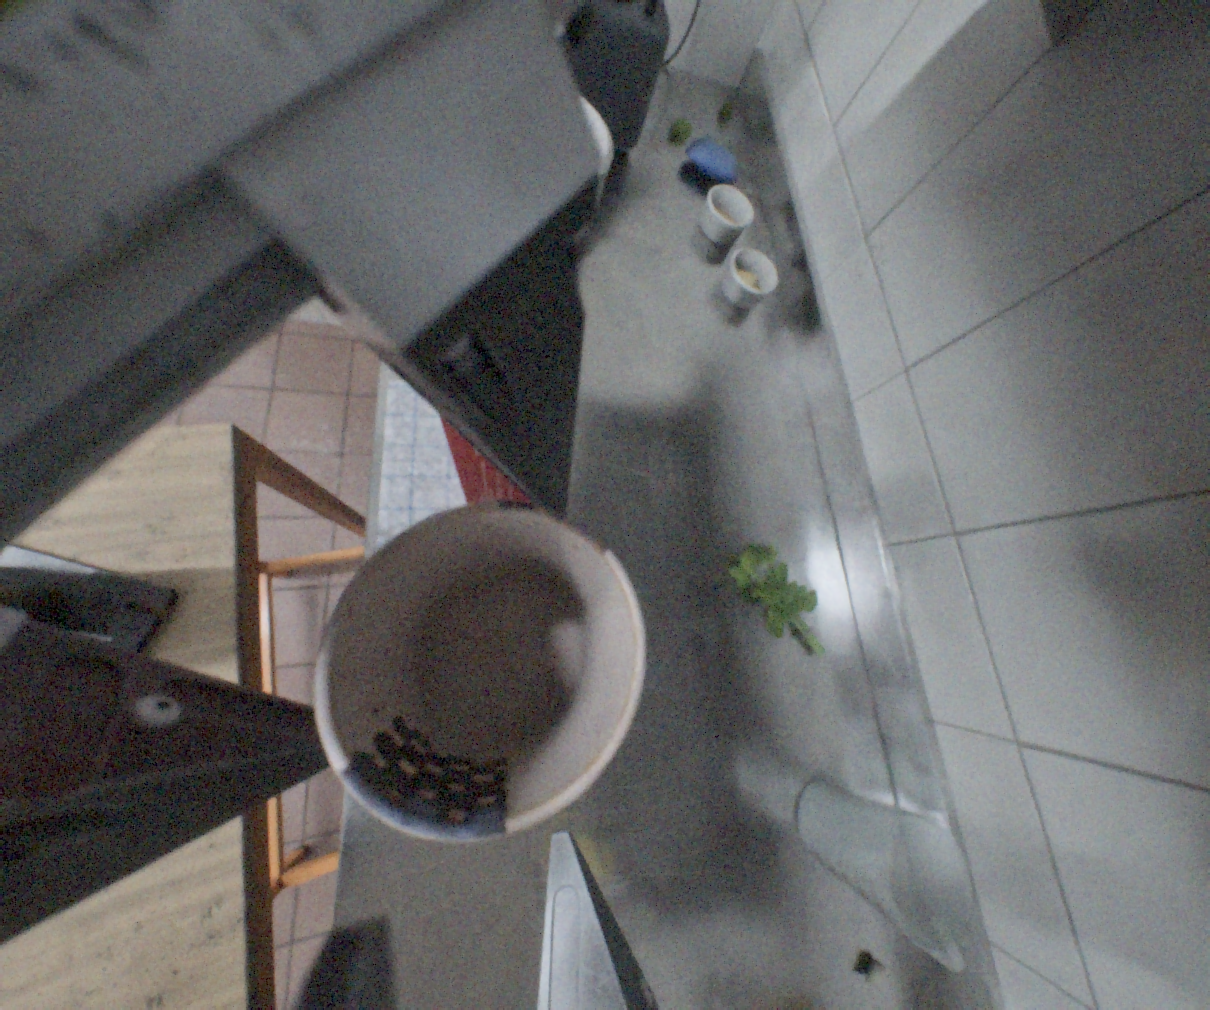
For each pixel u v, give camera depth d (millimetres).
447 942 315
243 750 70
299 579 1080
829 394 549
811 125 603
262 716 80
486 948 321
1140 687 296
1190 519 274
